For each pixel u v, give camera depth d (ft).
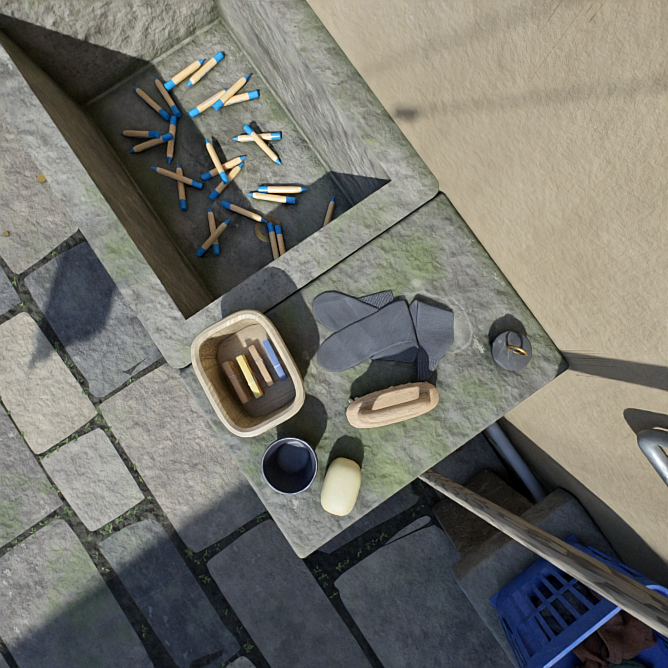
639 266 1.100
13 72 1.837
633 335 1.291
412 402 1.482
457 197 1.744
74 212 1.791
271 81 2.566
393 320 1.725
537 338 1.750
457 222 1.786
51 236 4.454
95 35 2.309
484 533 3.295
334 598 4.187
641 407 1.492
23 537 4.234
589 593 2.651
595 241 1.187
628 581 1.159
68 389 4.336
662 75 0.771
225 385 1.679
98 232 1.785
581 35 0.860
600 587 1.215
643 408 1.485
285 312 1.759
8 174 4.503
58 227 4.461
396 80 1.605
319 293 1.765
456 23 1.147
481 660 4.140
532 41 0.970
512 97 1.132
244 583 4.196
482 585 2.748
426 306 1.715
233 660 4.146
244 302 1.762
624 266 1.148
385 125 1.818
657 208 0.949
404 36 1.391
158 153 2.641
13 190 4.490
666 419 1.405
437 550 4.217
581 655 2.553
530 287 1.666
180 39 2.659
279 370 1.682
